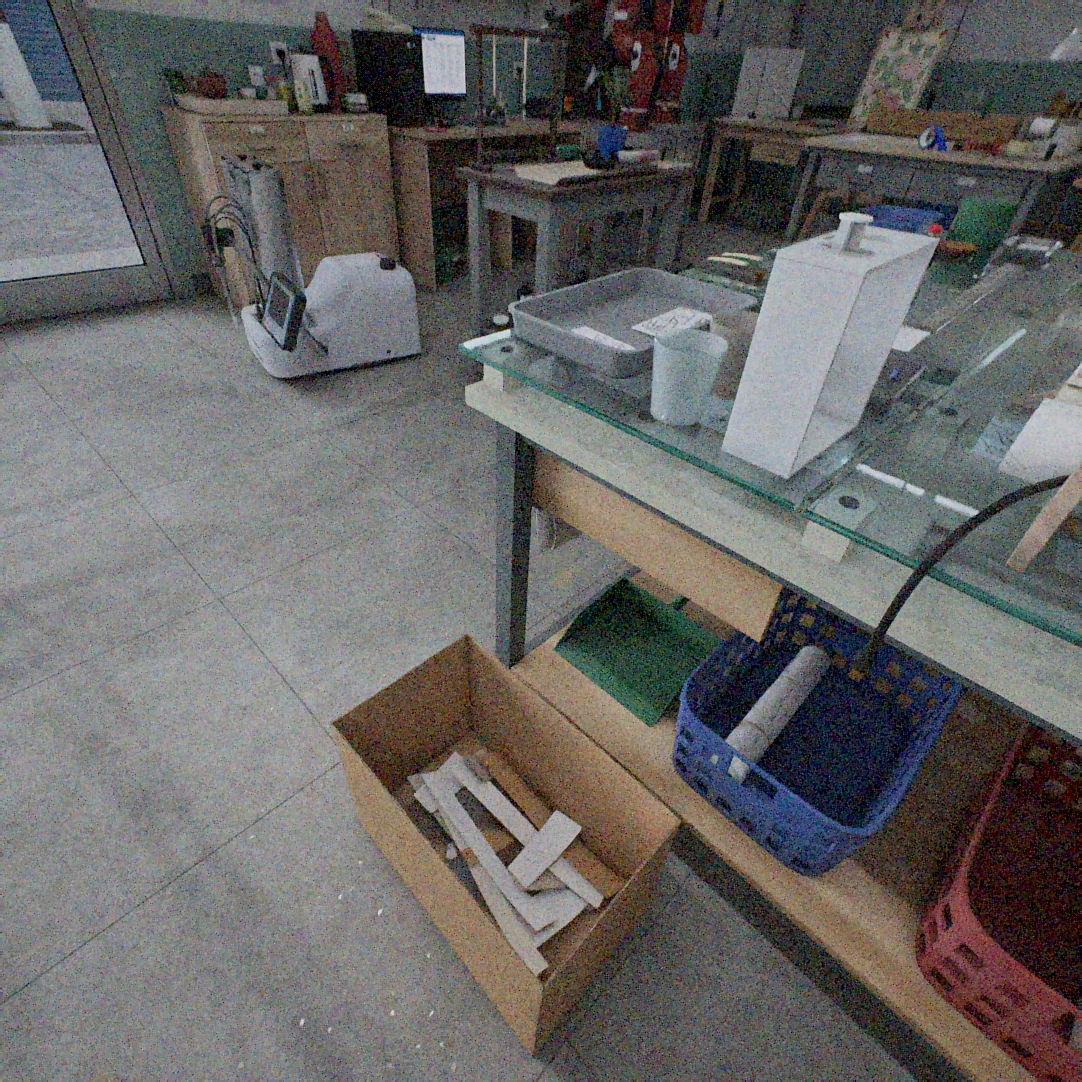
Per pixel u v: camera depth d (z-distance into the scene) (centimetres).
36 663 134.6
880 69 410.5
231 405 230.7
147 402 229.1
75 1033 86.9
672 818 83.6
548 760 104.6
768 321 50.3
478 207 221.5
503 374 78.8
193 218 304.6
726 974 94.9
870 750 103.6
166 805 111.4
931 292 102.7
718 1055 87.5
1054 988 78.8
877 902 85.4
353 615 149.4
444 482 197.0
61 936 95.5
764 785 97.6
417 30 321.9
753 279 102.2
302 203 295.9
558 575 164.2
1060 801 97.5
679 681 112.7
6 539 165.7
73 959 93.3
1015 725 109.6
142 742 120.8
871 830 75.7
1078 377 50.2
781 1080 85.9
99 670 133.8
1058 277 112.1
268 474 195.8
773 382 52.2
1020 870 89.7
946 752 104.5
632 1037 88.5
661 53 307.6
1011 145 249.4
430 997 90.9
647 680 112.6
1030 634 49.7
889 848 91.3
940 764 102.6
